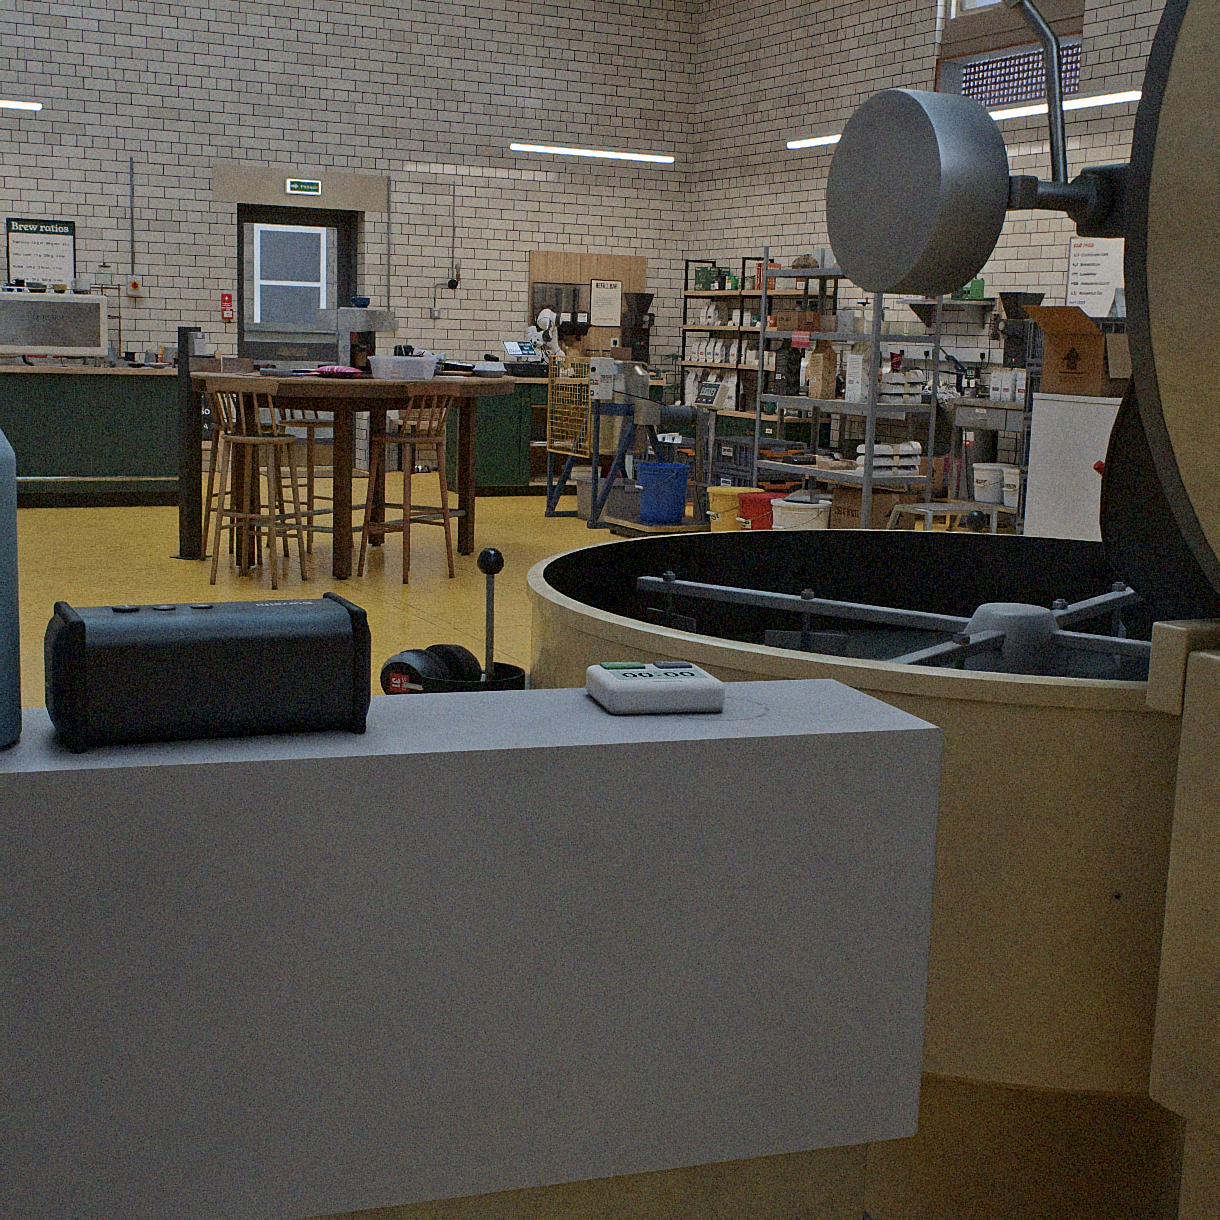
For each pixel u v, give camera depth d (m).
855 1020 1.022
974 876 1.812
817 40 14.024
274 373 8.351
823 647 2.623
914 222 1.532
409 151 14.703
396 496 12.831
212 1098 0.903
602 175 15.540
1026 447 7.493
